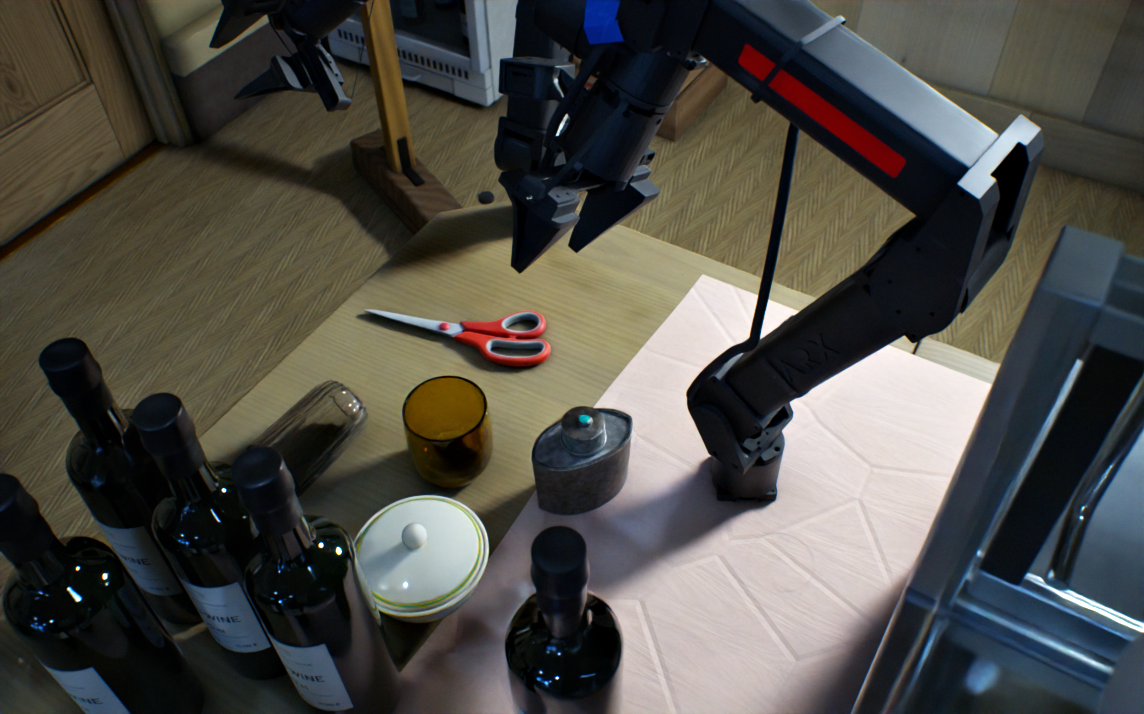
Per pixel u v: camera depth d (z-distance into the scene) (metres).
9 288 2.211
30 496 0.604
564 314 1.094
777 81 0.618
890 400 0.998
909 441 0.963
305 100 2.684
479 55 2.462
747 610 0.848
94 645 0.658
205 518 0.674
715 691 0.800
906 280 0.619
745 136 2.518
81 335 2.106
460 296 1.117
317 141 2.555
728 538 0.896
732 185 2.386
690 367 1.035
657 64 0.686
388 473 0.955
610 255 1.157
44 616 0.632
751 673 0.810
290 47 2.707
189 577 0.702
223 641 0.773
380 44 2.023
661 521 0.910
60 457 1.888
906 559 0.876
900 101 0.590
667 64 0.686
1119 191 2.332
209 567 0.689
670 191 2.377
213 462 0.709
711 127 2.548
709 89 2.572
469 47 2.464
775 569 0.873
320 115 2.634
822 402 0.999
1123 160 2.294
